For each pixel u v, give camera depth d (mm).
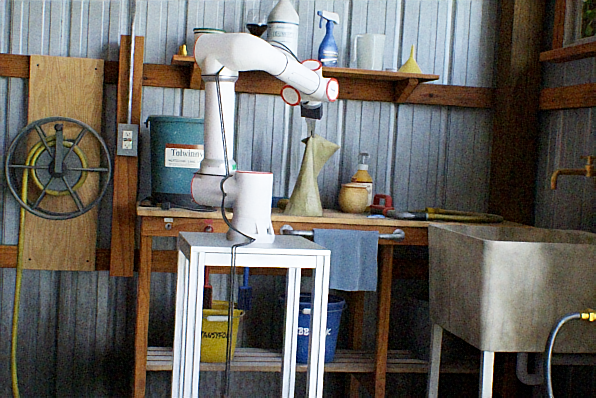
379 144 3850
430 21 3859
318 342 2655
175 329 2922
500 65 3848
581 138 3494
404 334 3922
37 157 3321
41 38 3566
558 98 3612
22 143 3581
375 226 3299
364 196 3536
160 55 3660
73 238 3578
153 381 3732
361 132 3832
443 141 3922
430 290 3196
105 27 3613
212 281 3754
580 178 3490
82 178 3364
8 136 3565
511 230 3293
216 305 3492
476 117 3927
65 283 3642
